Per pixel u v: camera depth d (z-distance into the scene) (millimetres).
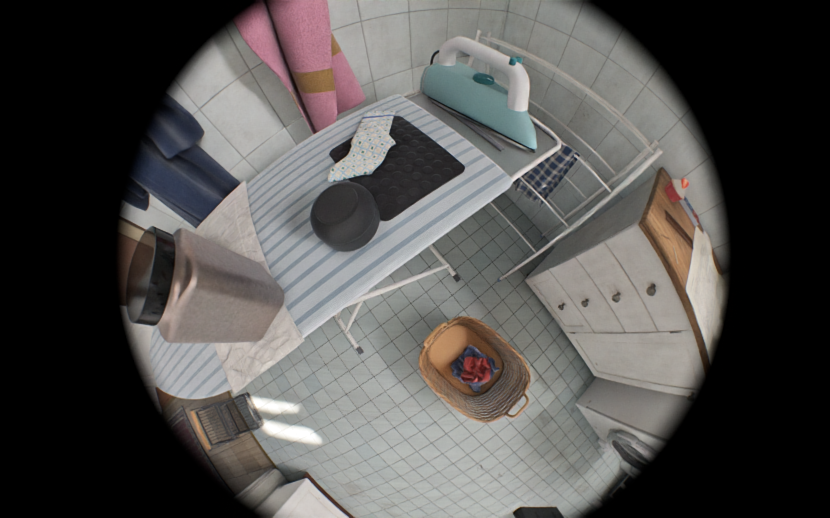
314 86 295
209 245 143
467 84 289
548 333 1021
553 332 1021
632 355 526
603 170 607
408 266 1153
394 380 970
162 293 75
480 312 1071
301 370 974
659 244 287
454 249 1179
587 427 806
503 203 1269
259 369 203
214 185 365
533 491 682
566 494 628
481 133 335
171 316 85
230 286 140
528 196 721
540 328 1032
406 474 782
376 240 257
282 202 280
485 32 478
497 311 1070
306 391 936
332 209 203
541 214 1112
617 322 555
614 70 311
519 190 733
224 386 192
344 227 202
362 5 254
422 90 360
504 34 503
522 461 779
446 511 672
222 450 705
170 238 90
